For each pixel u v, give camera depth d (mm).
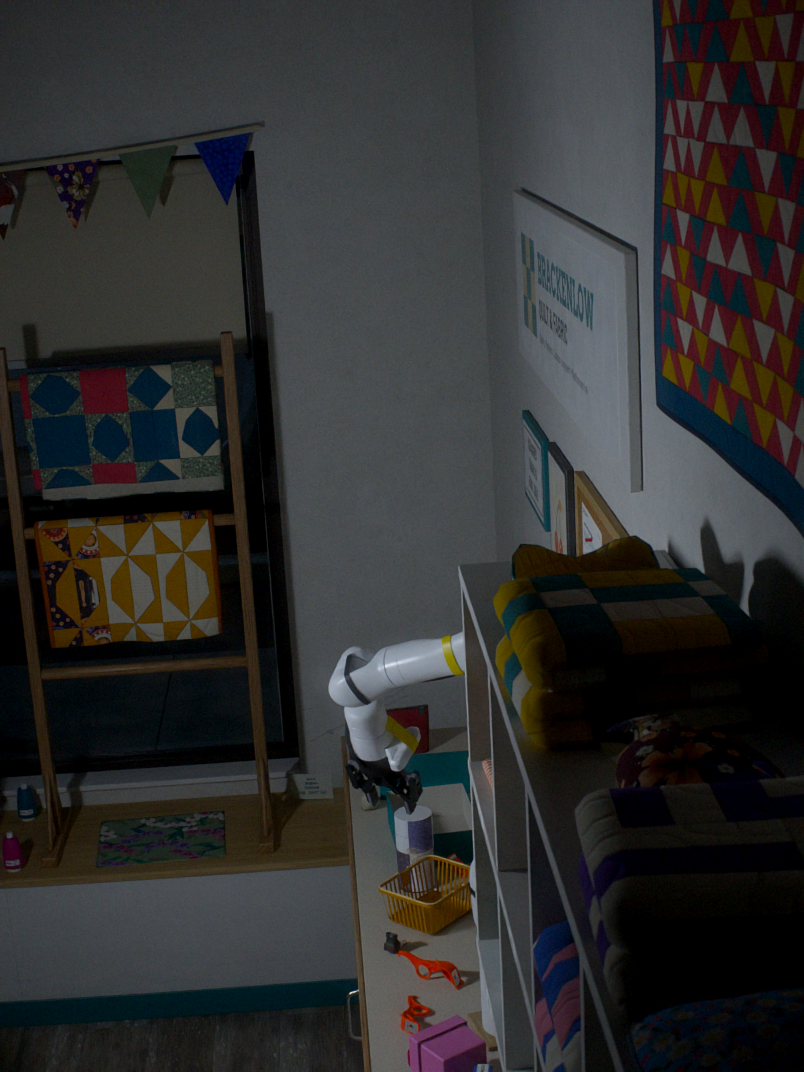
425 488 4791
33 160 4487
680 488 2276
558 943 1631
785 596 1778
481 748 2425
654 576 1884
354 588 4849
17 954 4549
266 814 4641
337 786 4998
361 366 4692
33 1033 4561
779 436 1678
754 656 1726
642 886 1219
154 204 4497
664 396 2162
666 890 1212
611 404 2642
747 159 1724
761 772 1511
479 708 2409
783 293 1627
